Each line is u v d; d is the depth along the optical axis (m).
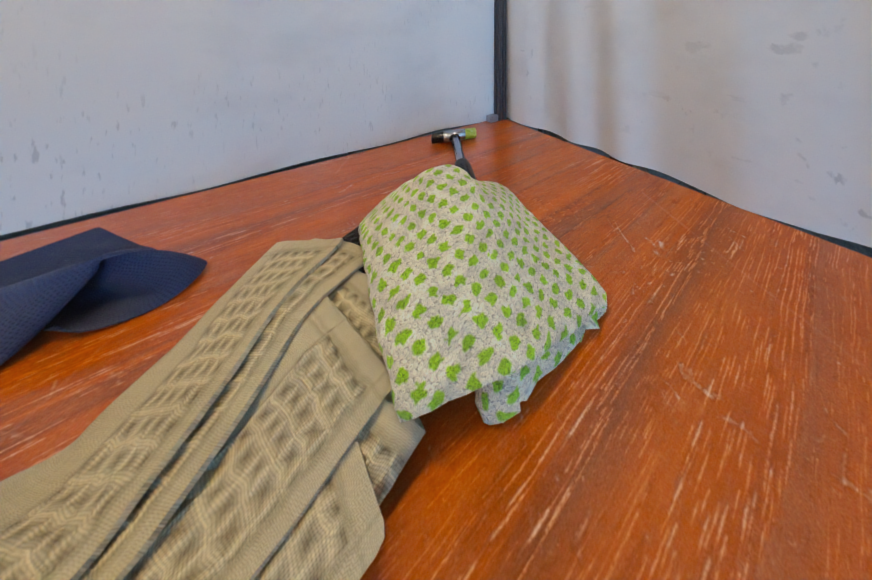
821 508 0.110
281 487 0.102
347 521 0.098
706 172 0.329
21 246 0.245
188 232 0.262
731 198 0.307
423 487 0.115
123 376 0.152
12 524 0.097
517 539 0.103
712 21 0.323
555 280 0.181
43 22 0.271
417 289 0.150
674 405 0.141
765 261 0.230
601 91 0.446
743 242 0.251
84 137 0.286
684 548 0.102
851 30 0.252
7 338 0.157
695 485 0.116
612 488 0.115
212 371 0.129
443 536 0.104
